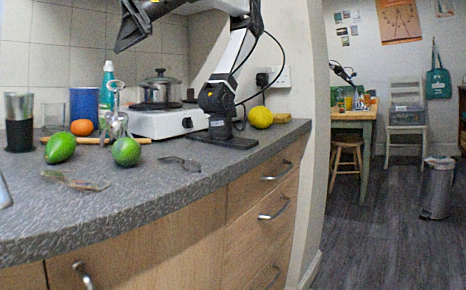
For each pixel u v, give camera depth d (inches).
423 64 76.50
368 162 53.67
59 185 13.56
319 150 32.67
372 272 27.41
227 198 19.22
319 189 32.69
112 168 17.25
